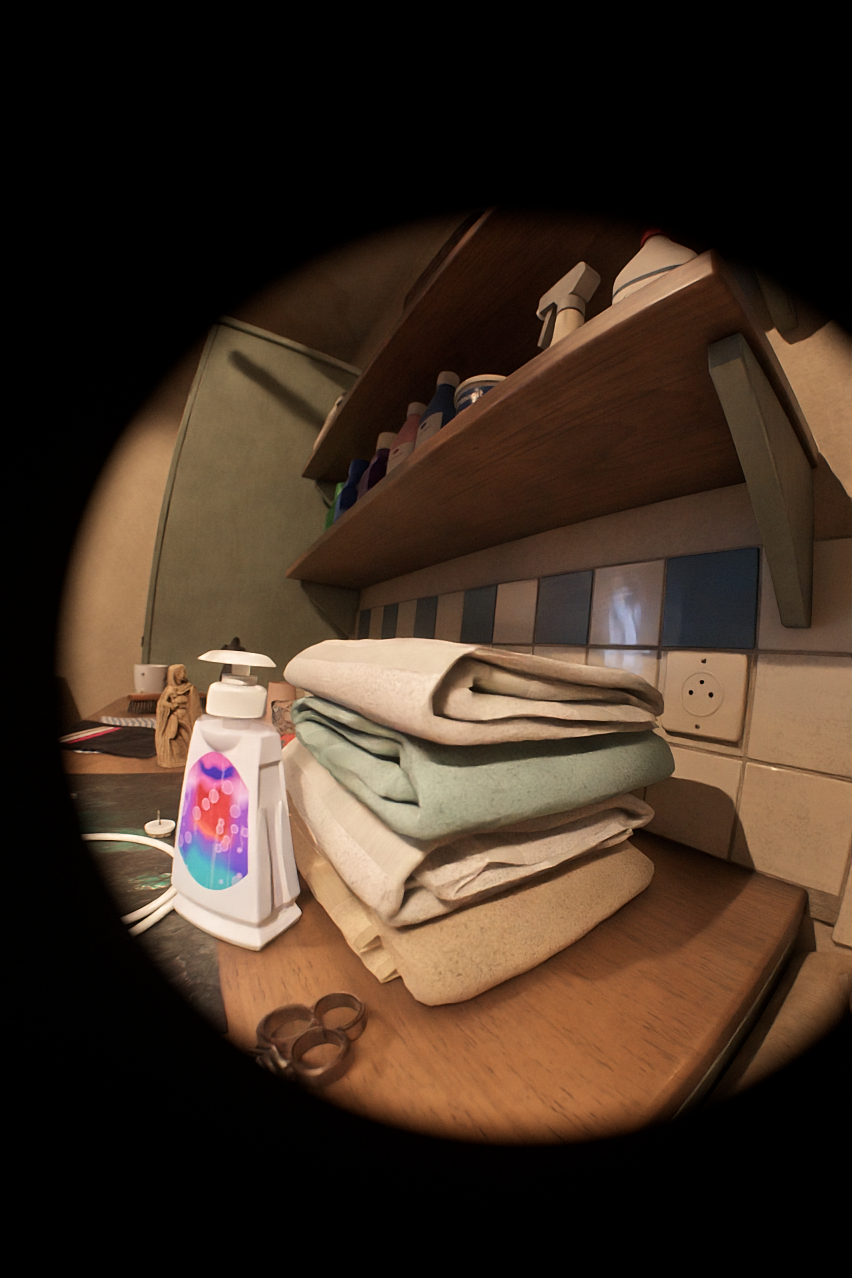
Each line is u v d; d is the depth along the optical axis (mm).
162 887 203
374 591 1118
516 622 599
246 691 189
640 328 194
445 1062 132
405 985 174
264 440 1019
